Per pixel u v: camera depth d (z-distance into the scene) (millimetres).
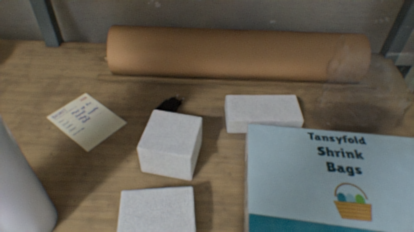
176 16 966
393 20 959
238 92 808
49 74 838
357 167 586
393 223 512
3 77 825
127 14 966
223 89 815
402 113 771
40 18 860
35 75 834
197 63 765
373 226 508
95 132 705
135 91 801
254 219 511
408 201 540
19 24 998
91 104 765
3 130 405
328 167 584
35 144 679
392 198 543
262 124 697
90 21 985
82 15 971
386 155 606
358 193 548
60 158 656
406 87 838
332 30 987
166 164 603
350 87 822
